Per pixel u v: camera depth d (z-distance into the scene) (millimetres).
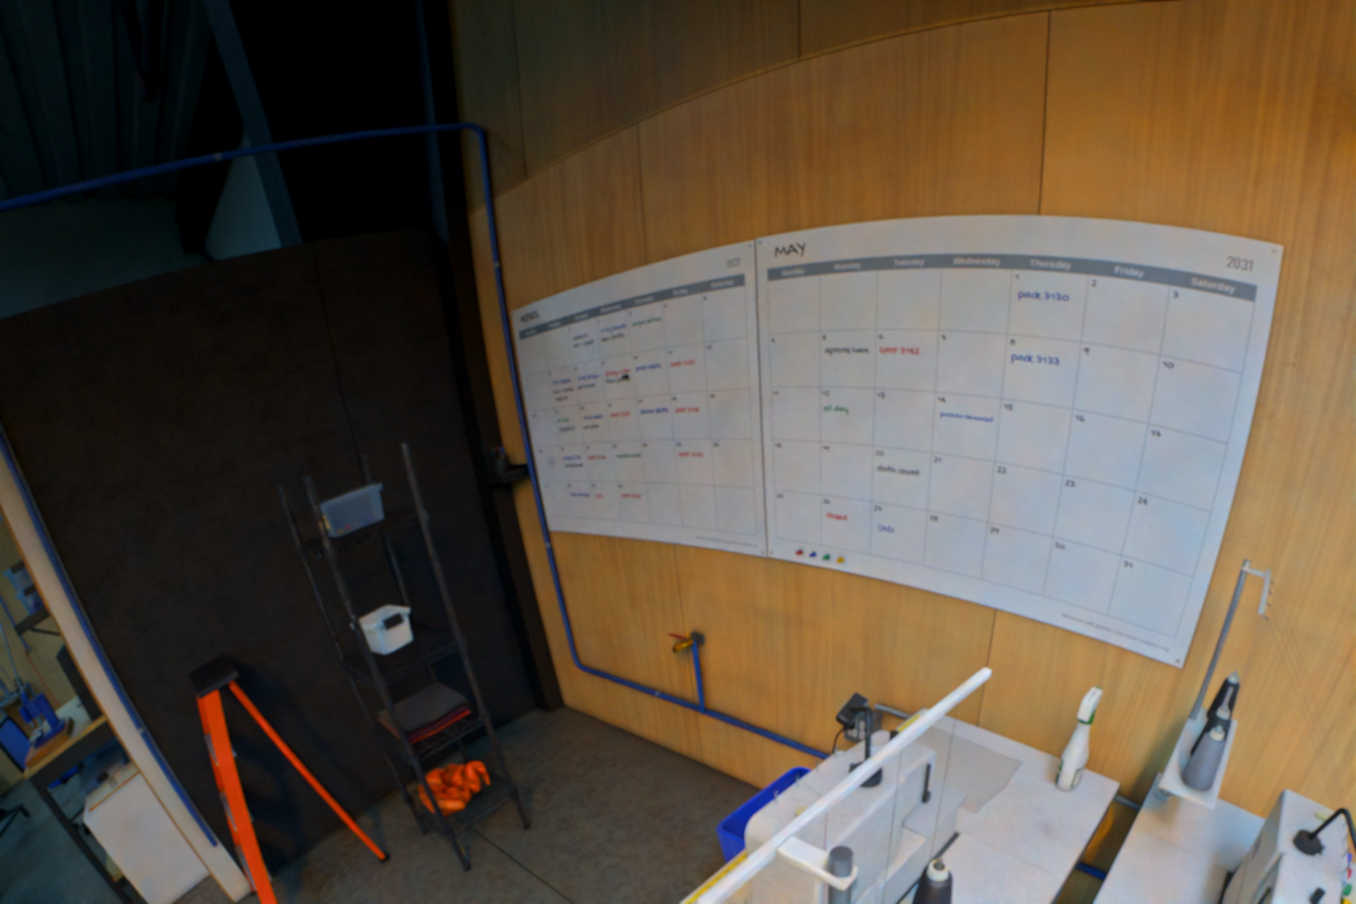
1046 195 751
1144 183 639
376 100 965
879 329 1149
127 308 761
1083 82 529
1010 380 1086
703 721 2525
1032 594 1404
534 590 2664
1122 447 1053
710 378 1472
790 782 1492
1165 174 605
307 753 2204
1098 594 1303
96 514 1053
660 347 1472
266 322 1165
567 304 1500
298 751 2164
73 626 1151
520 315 1616
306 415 1506
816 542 1670
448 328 1711
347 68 797
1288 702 1170
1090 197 713
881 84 682
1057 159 680
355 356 1512
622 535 2098
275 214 1078
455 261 1470
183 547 1388
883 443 1357
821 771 889
